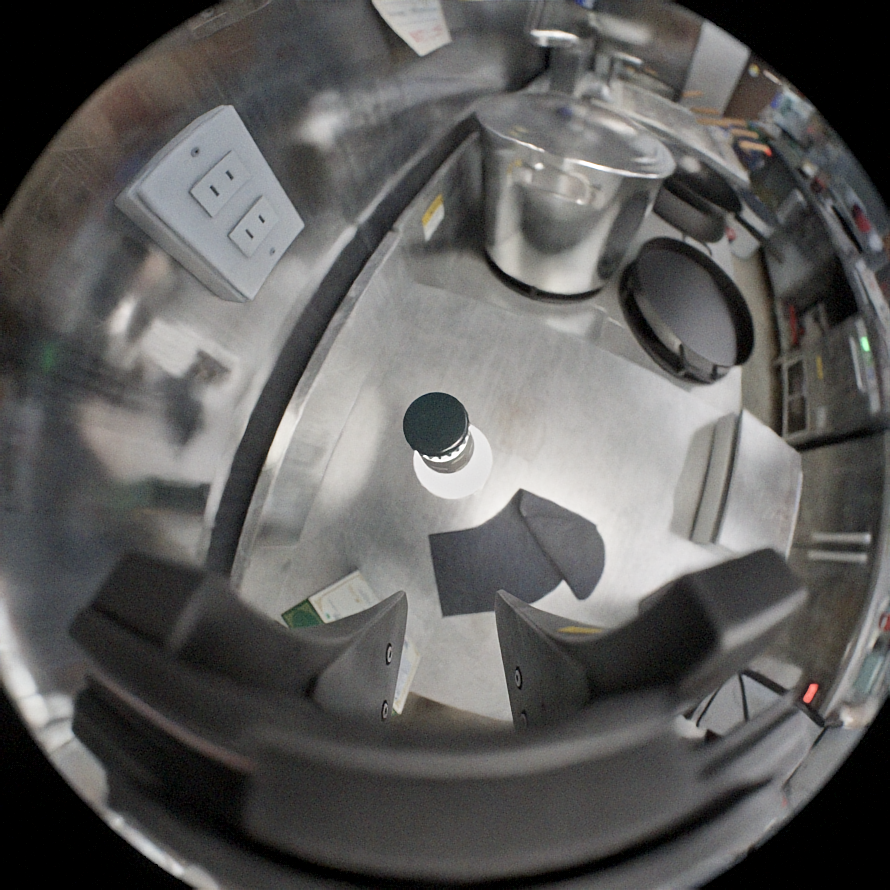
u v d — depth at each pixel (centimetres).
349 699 5.3
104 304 8.9
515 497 35.7
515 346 38.5
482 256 56.5
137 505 15.8
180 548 21.3
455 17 11.9
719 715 13.5
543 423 36.9
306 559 36.7
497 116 24.7
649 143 22.5
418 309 40.2
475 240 57.2
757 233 38.2
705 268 47.2
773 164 65.1
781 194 71.1
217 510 25.7
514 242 41.8
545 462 36.2
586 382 37.2
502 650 10.8
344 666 5.4
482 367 38.4
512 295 54.7
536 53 33.4
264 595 31.6
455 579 34.8
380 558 36.1
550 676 5.7
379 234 33.3
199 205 9.6
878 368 31.2
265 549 29.6
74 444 9.5
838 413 57.1
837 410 57.8
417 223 34.2
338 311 30.0
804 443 81.2
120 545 14.3
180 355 16.5
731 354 44.6
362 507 37.1
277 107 10.7
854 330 42.9
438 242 42.9
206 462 22.7
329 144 17.7
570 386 37.2
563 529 33.9
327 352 29.4
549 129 22.9
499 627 11.5
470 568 34.9
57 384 7.4
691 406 35.6
